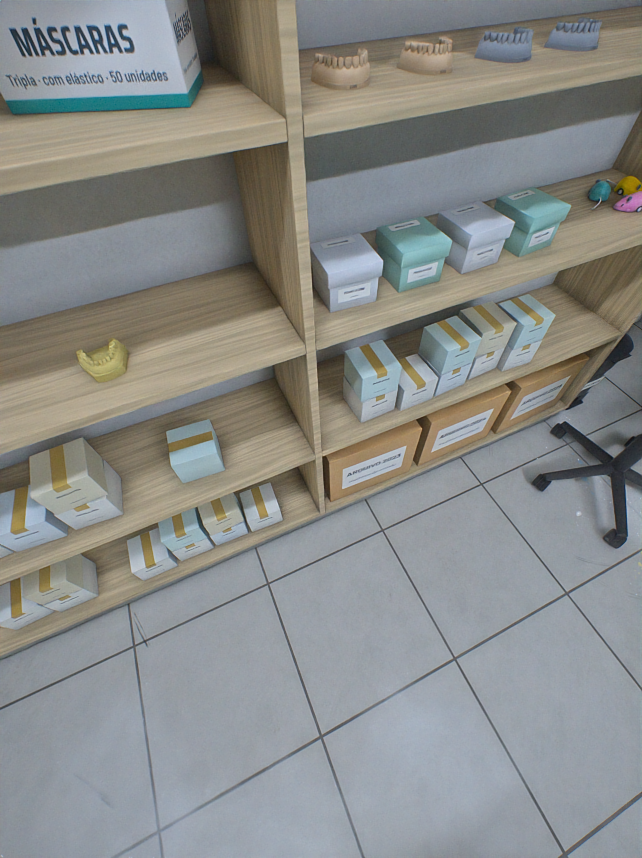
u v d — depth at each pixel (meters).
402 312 0.672
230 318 0.671
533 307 0.962
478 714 0.974
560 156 0.910
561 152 0.902
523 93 0.468
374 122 0.422
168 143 0.360
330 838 0.850
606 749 0.929
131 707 0.997
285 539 1.252
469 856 0.830
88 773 0.922
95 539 0.791
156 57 0.377
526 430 1.489
